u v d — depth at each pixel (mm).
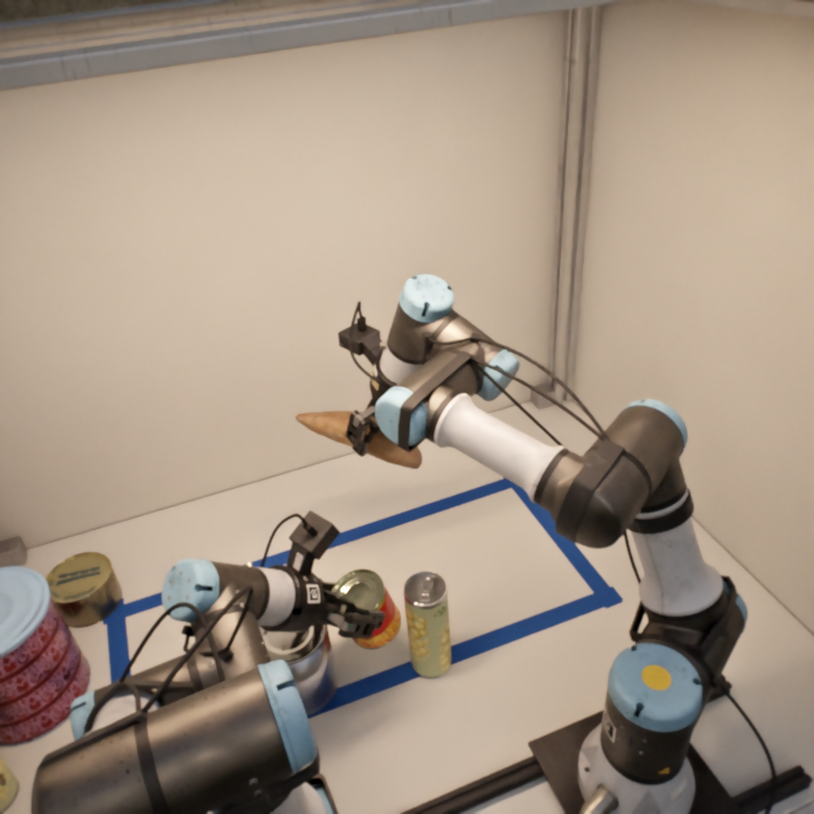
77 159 972
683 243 1052
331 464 1392
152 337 1143
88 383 1145
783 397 948
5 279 1019
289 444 1350
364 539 1224
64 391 1138
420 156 1144
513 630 1054
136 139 985
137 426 1216
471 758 905
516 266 1323
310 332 1241
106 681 1034
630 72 1062
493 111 1149
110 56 521
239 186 1068
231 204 1077
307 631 941
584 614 1068
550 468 685
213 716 477
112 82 940
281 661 518
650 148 1065
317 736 943
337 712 969
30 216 988
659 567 767
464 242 1256
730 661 988
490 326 1374
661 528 737
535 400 1486
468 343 820
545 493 686
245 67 987
